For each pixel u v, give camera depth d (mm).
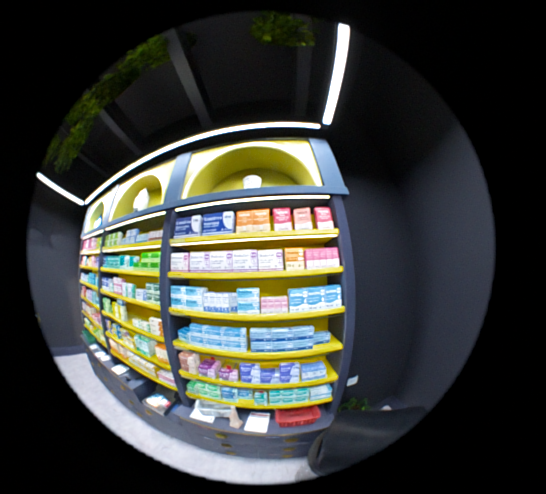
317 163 860
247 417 563
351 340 623
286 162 1033
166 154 1487
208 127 843
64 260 880
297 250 797
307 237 849
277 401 597
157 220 1032
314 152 875
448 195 390
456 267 357
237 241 886
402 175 965
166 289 781
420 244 862
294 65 579
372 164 1195
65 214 860
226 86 1258
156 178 1108
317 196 821
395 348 778
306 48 304
